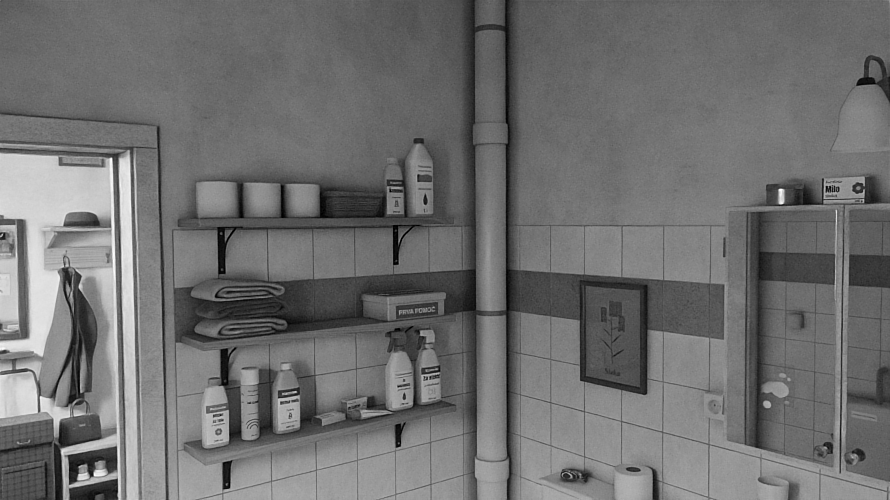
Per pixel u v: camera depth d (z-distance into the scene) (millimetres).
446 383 2599
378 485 2431
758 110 1894
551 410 2505
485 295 2573
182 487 2026
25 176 4528
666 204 2120
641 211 2189
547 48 2468
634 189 2207
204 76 2032
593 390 2355
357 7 2329
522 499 2634
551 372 2499
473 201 2655
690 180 2056
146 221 1930
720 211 1987
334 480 2326
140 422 1947
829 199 1673
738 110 1937
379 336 2415
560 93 2428
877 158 1677
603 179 2298
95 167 4772
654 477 2182
